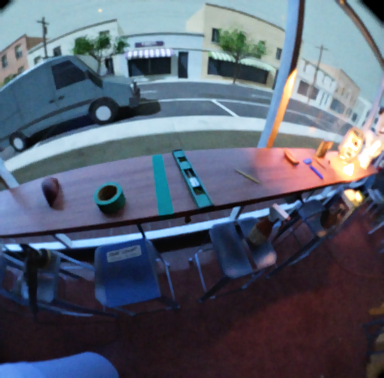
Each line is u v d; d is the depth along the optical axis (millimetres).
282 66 478
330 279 1126
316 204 913
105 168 604
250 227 789
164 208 472
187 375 673
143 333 920
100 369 519
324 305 942
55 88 2371
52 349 586
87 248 1247
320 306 949
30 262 455
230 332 937
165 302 704
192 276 1291
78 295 1053
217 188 538
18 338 465
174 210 469
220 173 595
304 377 439
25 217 407
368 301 730
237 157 681
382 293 672
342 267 1188
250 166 639
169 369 709
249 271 625
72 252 1240
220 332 943
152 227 1469
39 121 2788
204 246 1497
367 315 601
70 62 2050
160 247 1476
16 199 464
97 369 498
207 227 1420
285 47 395
